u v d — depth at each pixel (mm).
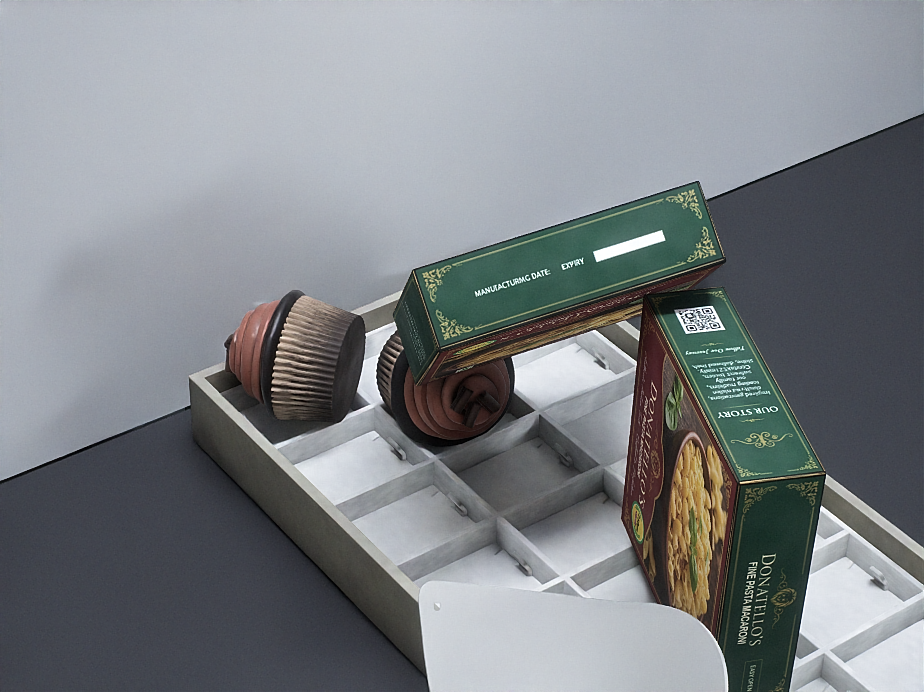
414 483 1072
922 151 1365
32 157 1013
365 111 1120
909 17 1343
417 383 1042
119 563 1055
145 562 1056
